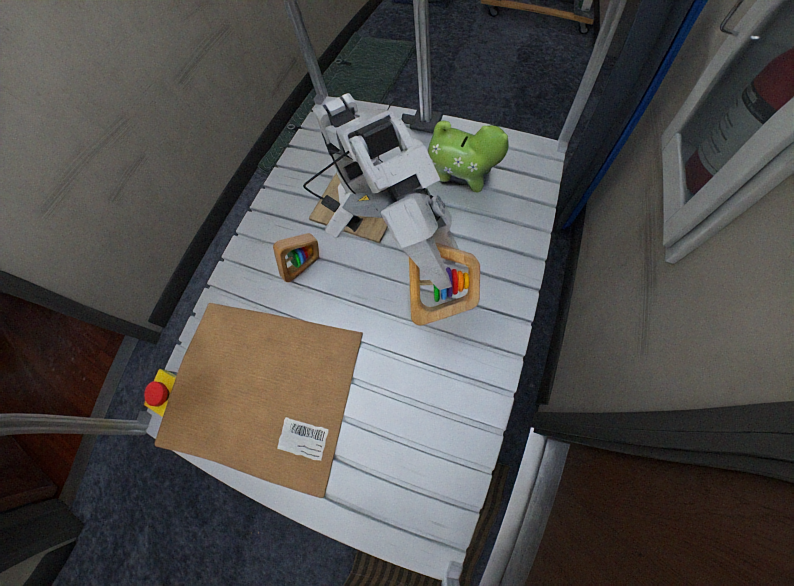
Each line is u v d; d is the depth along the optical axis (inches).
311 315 22.81
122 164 38.97
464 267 23.28
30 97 25.23
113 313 43.82
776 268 11.92
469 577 36.90
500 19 80.19
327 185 26.90
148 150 42.21
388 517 17.74
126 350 52.93
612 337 29.38
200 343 21.48
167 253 51.35
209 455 19.37
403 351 21.39
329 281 23.66
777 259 11.95
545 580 26.04
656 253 25.27
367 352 21.55
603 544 20.69
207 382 20.47
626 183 36.09
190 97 45.72
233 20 46.90
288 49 62.17
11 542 34.23
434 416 19.74
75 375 51.98
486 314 21.84
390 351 21.50
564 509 29.60
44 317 57.58
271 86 61.89
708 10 20.74
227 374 21.30
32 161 27.34
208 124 51.06
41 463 45.68
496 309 21.91
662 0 21.43
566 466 33.44
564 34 76.32
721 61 16.61
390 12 85.06
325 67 75.57
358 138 11.41
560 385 39.36
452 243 14.47
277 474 18.92
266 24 53.94
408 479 18.49
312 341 21.96
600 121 36.03
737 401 12.31
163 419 18.24
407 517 17.67
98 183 36.40
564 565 24.38
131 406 49.19
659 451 17.10
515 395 45.86
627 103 31.57
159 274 50.85
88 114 31.83
